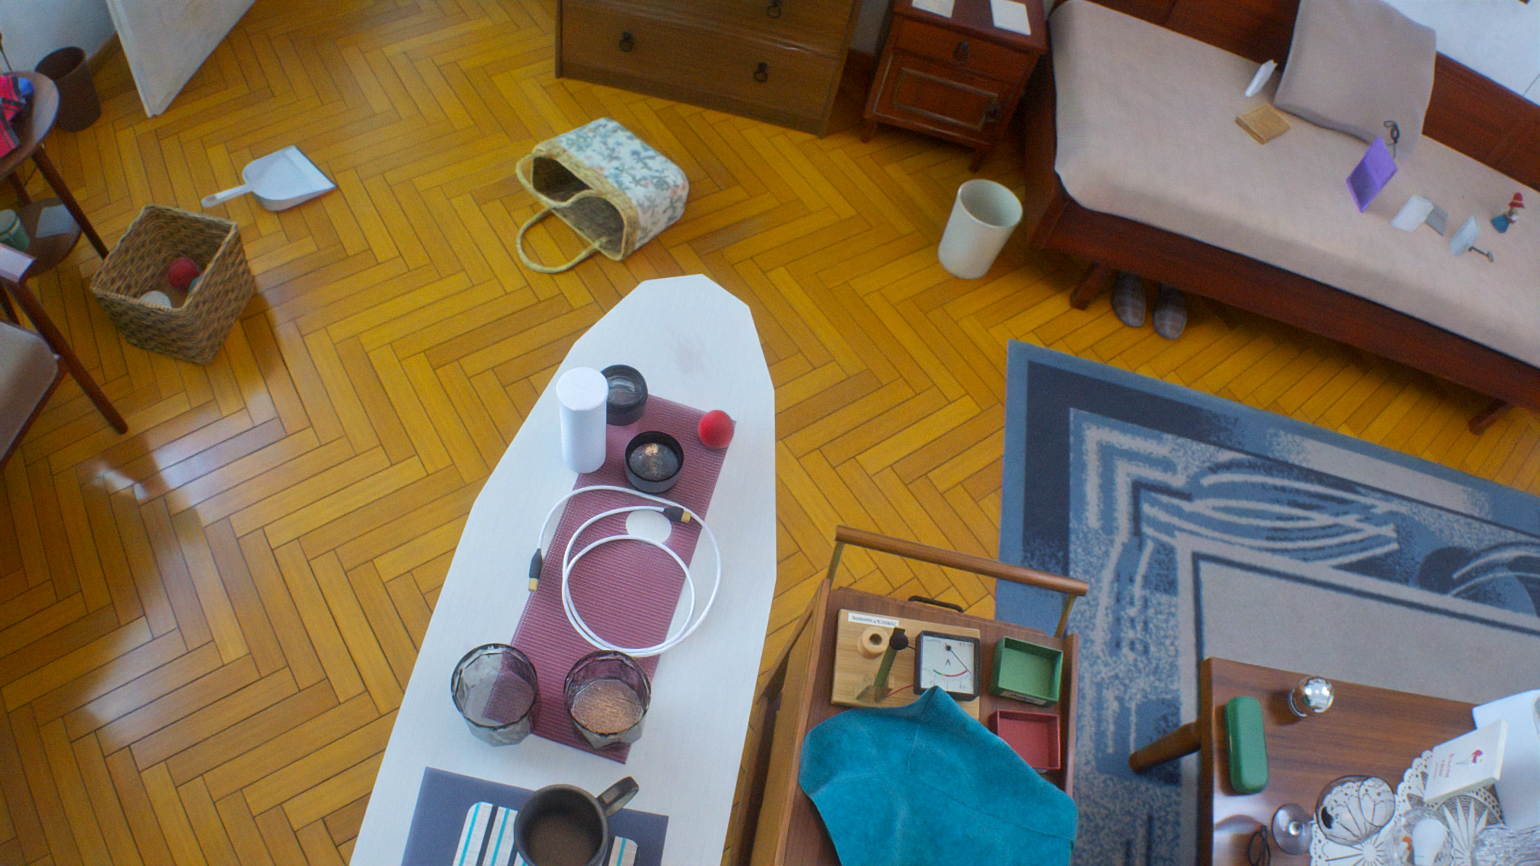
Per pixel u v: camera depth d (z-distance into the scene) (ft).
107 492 5.777
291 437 6.272
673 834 2.783
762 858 3.835
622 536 3.286
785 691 4.511
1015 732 3.972
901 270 8.057
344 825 4.992
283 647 5.487
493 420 6.625
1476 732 4.315
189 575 5.601
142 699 5.107
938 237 8.358
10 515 5.516
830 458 6.917
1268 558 7.049
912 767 3.774
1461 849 4.290
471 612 3.060
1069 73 7.500
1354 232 6.944
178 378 6.349
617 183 7.232
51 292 6.532
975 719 3.854
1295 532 7.235
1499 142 8.113
